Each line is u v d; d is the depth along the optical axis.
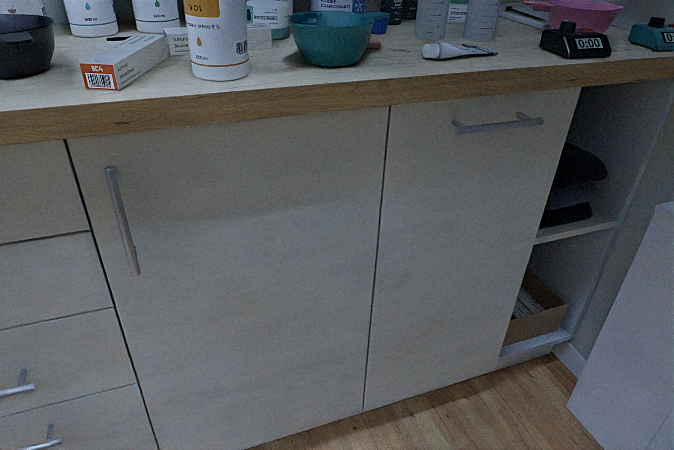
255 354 0.924
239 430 1.029
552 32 0.839
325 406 1.092
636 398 1.081
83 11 0.815
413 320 1.040
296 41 0.721
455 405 1.297
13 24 0.687
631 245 1.153
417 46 0.859
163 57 0.726
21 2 0.775
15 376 0.759
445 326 1.093
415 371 1.146
